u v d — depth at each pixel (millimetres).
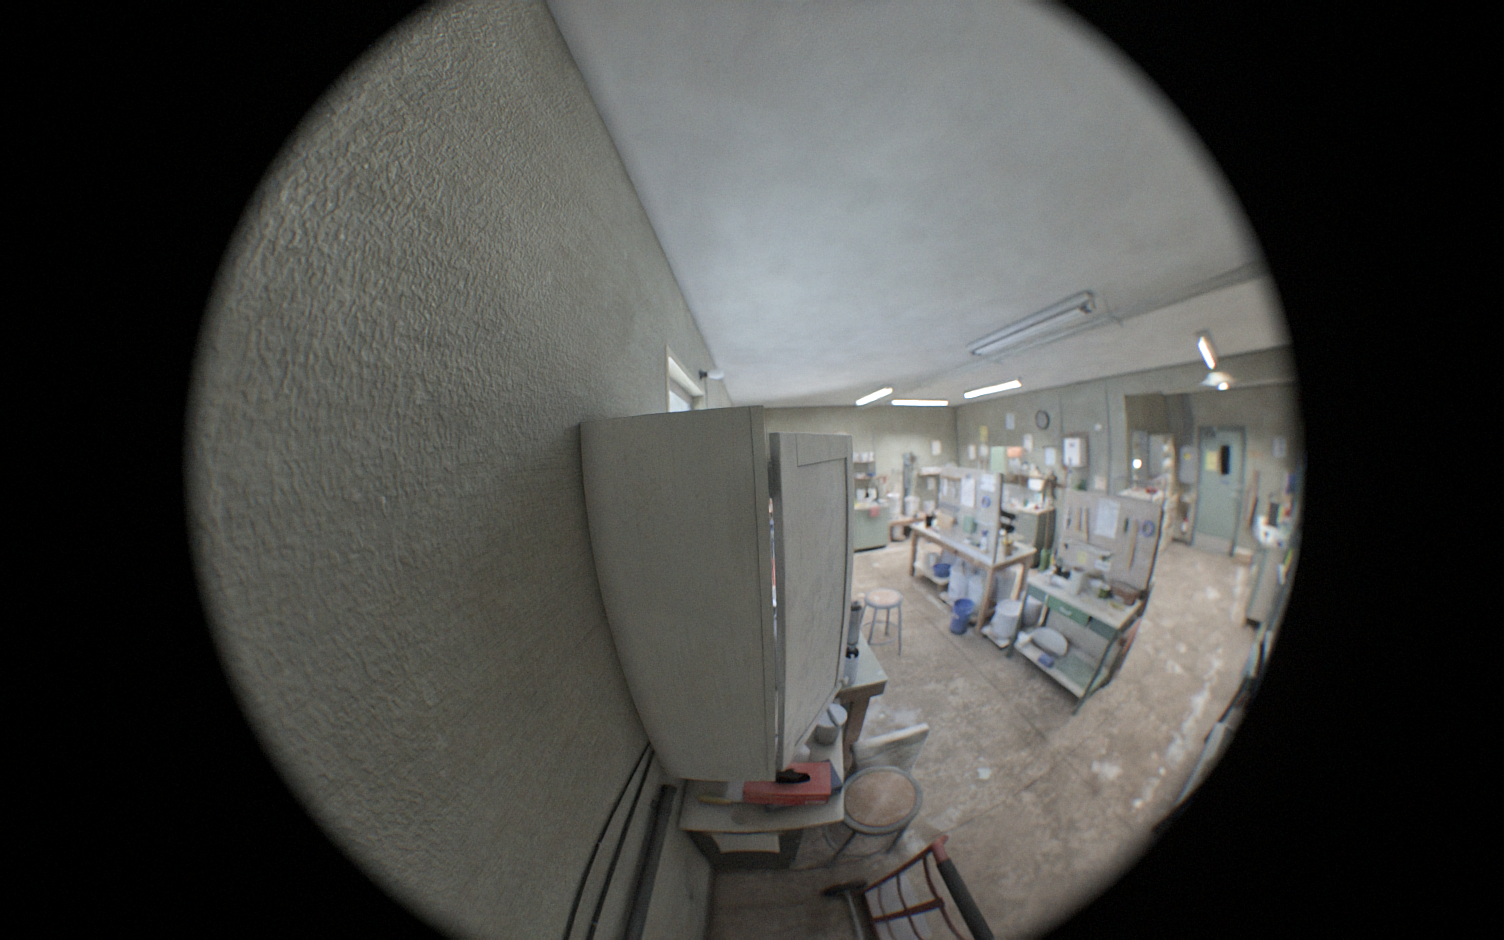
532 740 180
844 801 574
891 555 4725
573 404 420
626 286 605
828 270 1087
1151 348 656
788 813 450
